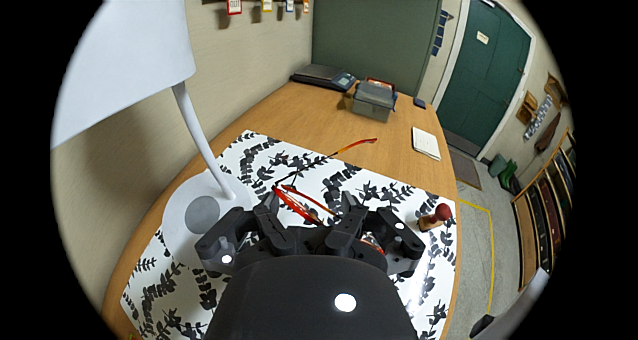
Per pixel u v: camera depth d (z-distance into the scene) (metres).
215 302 0.153
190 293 0.151
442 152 0.388
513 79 0.710
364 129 0.429
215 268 0.073
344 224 0.097
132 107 0.157
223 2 0.218
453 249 0.208
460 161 1.596
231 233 0.099
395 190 0.300
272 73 0.522
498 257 0.717
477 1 0.448
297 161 0.342
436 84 1.408
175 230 0.202
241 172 0.316
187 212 0.228
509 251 0.700
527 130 0.848
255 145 0.370
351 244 0.086
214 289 0.167
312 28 0.622
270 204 0.136
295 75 0.609
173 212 0.223
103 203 0.118
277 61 0.517
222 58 0.312
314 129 0.418
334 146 0.378
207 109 0.338
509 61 0.629
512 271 0.522
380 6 0.435
